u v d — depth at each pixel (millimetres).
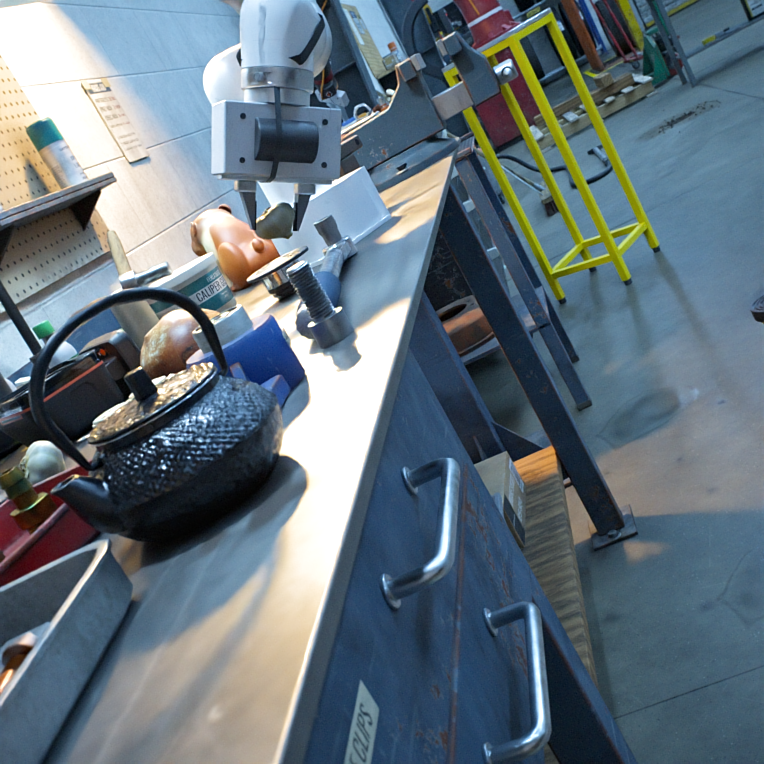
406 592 522
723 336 2743
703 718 1482
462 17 14182
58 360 1259
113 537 566
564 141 3475
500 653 684
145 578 471
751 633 1596
